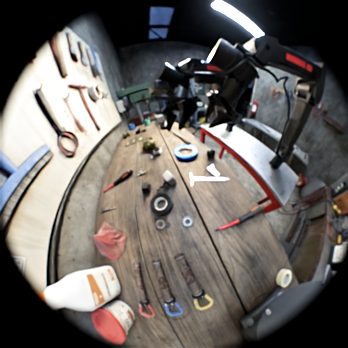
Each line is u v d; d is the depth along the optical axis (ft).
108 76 1.302
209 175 1.032
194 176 1.048
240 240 0.500
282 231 1.672
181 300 0.210
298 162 2.613
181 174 1.095
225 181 0.944
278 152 0.693
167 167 1.206
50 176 0.241
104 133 1.392
